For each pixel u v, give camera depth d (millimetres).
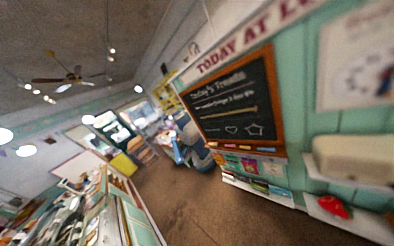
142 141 2893
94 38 2239
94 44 2378
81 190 1597
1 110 2690
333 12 269
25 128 3287
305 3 277
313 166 483
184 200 1545
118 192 1740
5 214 2396
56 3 1440
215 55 483
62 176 2139
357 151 334
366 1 240
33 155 3331
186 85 705
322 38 296
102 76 3817
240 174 1117
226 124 732
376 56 269
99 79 3897
